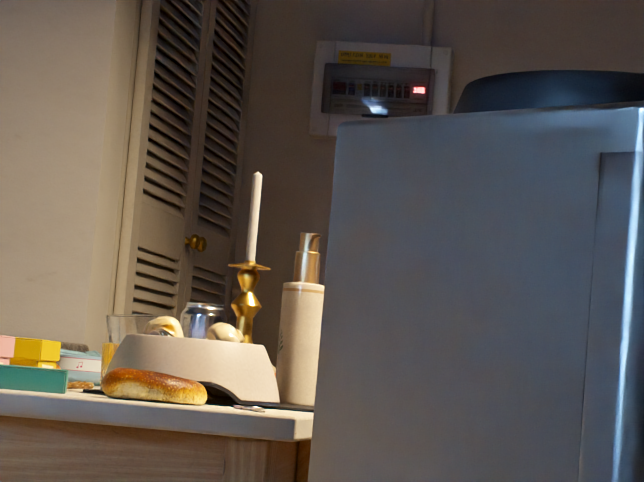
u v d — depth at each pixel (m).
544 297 1.118
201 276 3.594
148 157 3.155
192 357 1.850
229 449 1.702
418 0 3.979
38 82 2.948
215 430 1.675
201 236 3.568
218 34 3.923
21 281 2.921
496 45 3.941
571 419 1.092
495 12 3.948
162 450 1.725
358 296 1.239
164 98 3.241
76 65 2.940
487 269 1.155
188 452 1.721
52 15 2.954
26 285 2.919
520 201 1.142
